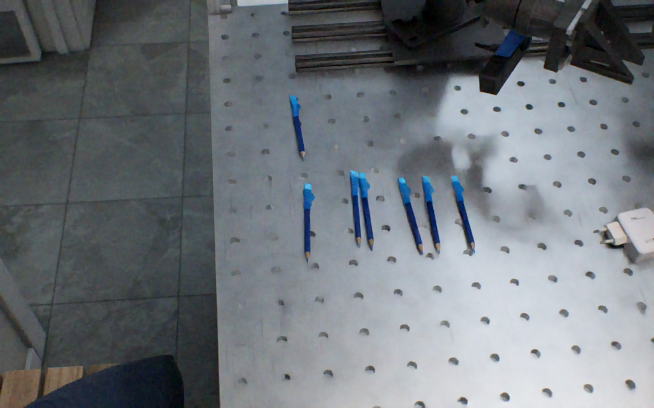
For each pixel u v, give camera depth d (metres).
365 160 1.123
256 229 1.047
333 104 1.188
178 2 2.517
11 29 2.227
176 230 1.987
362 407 0.901
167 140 2.166
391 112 1.180
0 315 1.558
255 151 1.129
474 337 0.958
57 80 2.297
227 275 1.004
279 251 1.027
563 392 0.917
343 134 1.152
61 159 2.119
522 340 0.956
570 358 0.943
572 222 1.064
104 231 1.981
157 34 2.425
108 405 1.235
